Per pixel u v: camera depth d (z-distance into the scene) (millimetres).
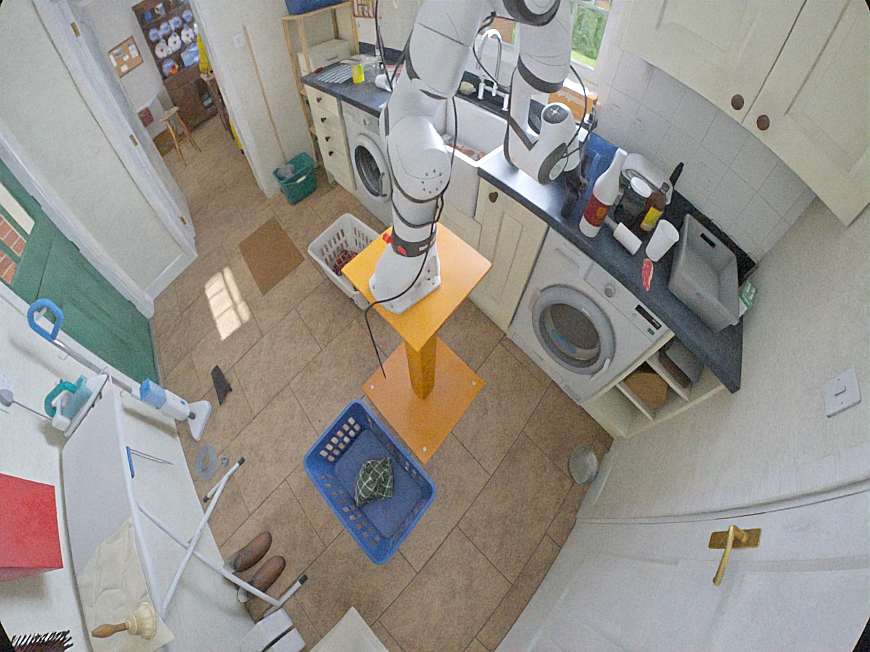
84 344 892
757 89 395
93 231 1205
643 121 911
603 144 914
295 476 1313
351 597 1050
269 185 2337
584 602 731
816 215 453
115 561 378
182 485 1121
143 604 346
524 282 1273
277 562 1060
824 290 368
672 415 945
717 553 394
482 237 1330
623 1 774
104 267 1272
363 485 1219
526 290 1346
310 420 1464
